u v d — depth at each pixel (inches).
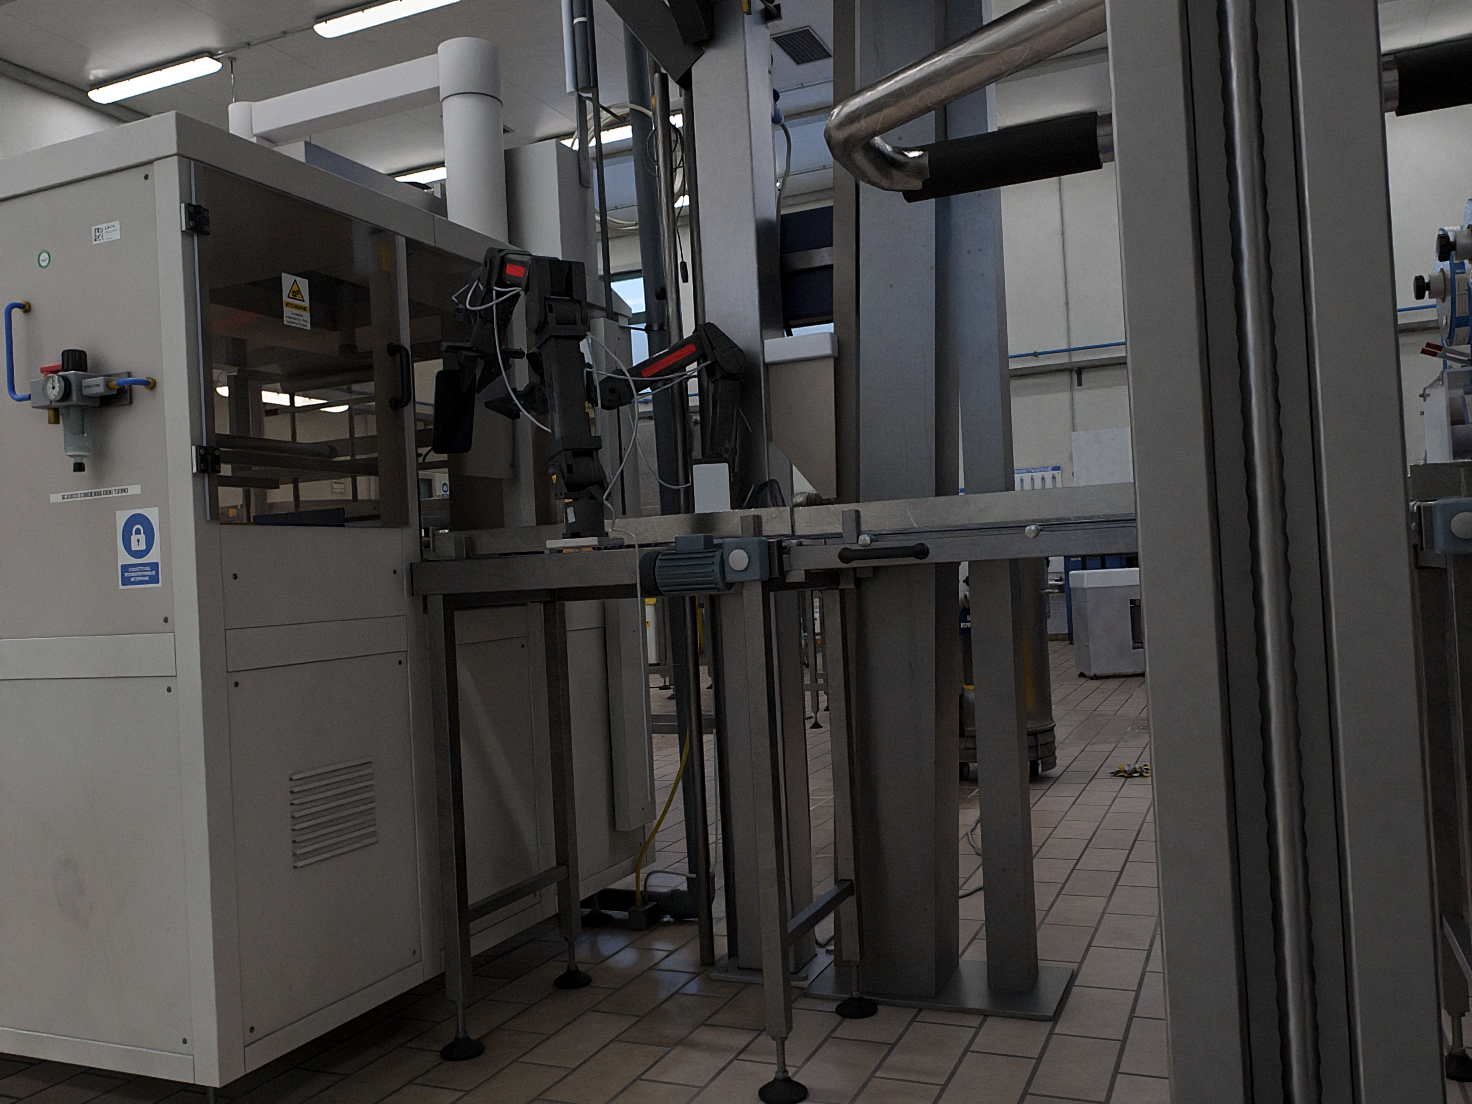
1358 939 16.70
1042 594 181.31
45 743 76.13
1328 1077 18.27
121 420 73.31
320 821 78.72
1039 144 27.43
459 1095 79.72
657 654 463.38
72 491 75.04
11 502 77.29
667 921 117.60
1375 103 16.57
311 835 77.93
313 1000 77.50
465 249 96.62
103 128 393.12
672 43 102.78
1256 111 17.70
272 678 75.84
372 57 371.24
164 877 72.05
